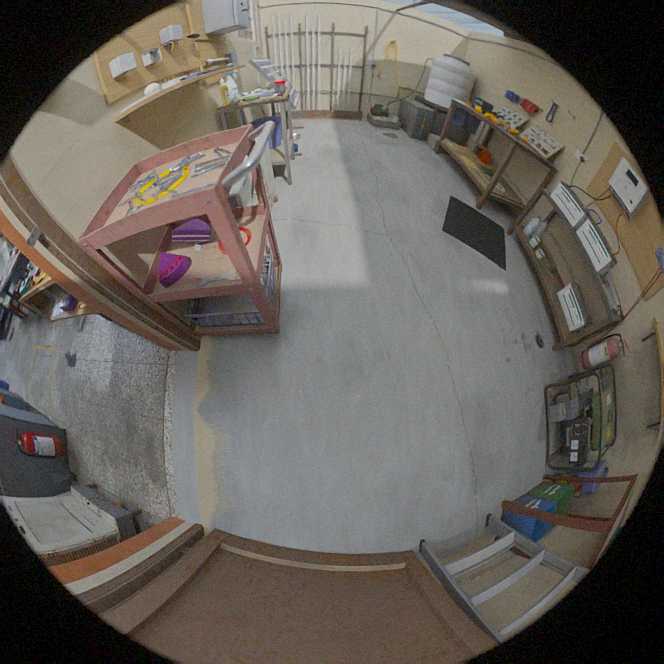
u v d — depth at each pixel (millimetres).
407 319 1102
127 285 493
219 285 571
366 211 1381
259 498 804
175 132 563
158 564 323
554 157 682
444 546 666
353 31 794
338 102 1983
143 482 774
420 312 1117
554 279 1064
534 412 896
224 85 633
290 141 1426
